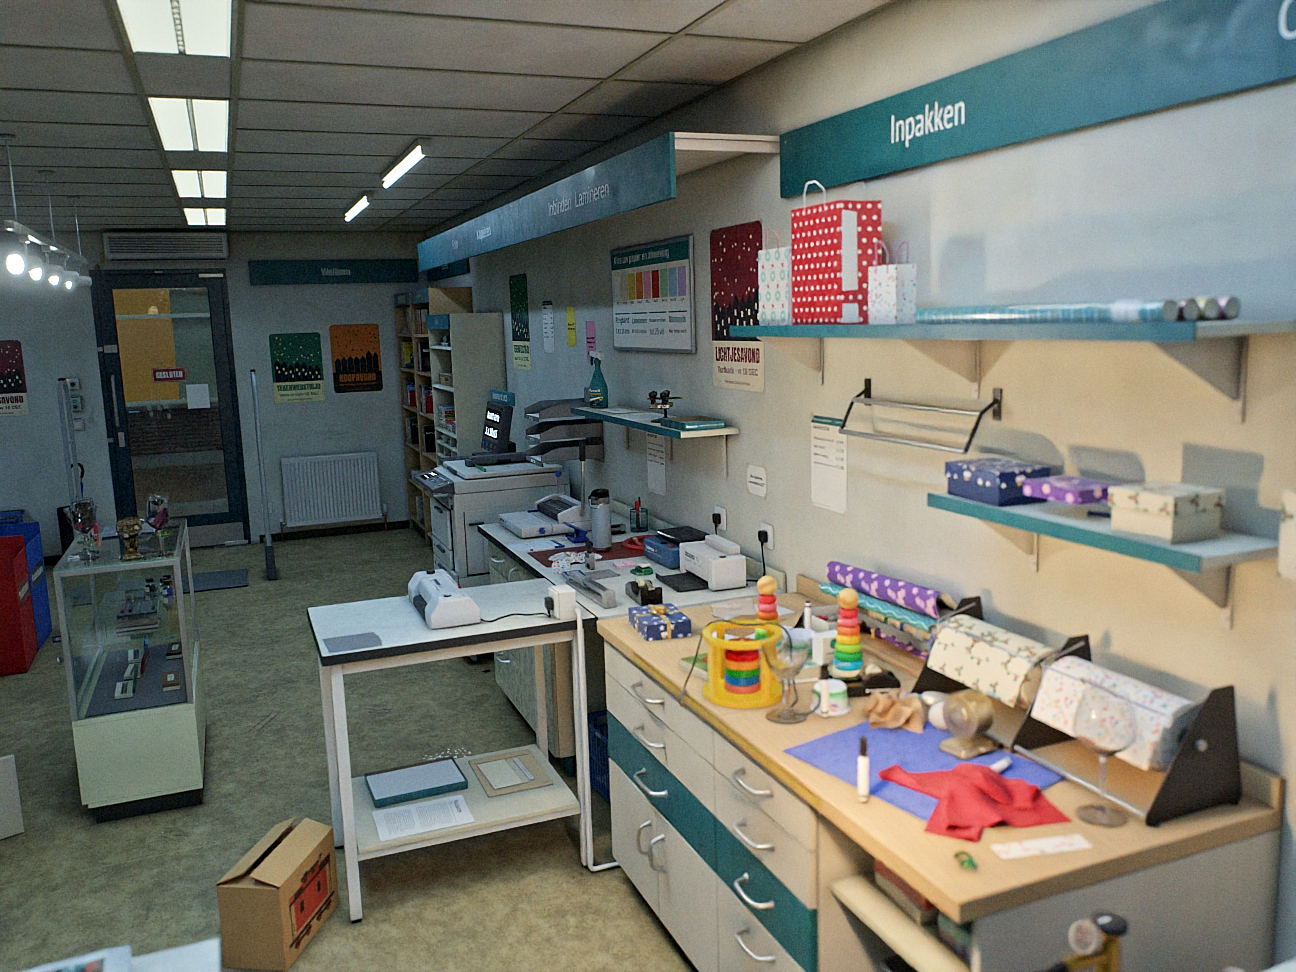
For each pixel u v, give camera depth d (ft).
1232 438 6.455
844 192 10.161
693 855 9.037
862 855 7.212
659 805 9.711
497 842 12.209
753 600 11.316
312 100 12.389
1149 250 6.906
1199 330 5.651
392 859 11.898
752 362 12.236
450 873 11.555
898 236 9.422
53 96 11.750
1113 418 7.312
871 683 8.364
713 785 8.500
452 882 11.368
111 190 19.612
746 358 12.368
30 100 11.912
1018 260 8.041
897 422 9.686
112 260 27.103
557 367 19.463
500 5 8.899
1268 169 6.081
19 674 18.838
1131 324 6.026
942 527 9.202
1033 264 7.897
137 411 28.142
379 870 11.667
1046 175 7.695
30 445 27.248
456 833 10.952
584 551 13.769
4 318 26.651
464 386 22.768
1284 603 6.229
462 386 22.751
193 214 24.019
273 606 22.892
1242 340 6.312
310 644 20.063
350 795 10.445
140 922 10.791
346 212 23.791
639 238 15.156
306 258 29.181
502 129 14.659
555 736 13.729
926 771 6.981
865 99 9.706
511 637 10.785
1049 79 7.499
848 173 9.954
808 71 10.569
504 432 20.333
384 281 29.993
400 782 11.896
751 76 11.667
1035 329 6.741
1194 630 6.840
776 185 11.366
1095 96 7.127
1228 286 6.389
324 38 9.742
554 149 16.527
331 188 20.333
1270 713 6.379
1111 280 7.221
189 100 12.130
